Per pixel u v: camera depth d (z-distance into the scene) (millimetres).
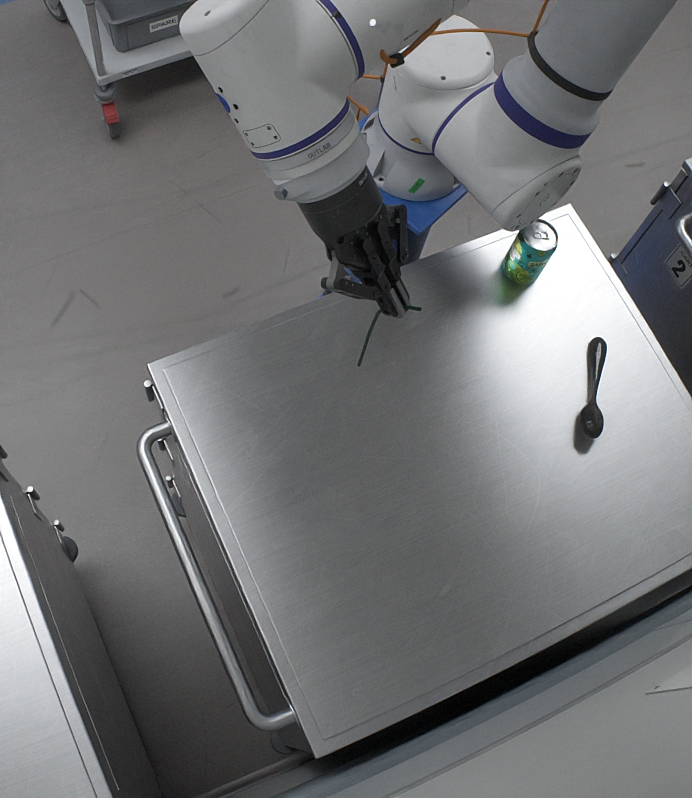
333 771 1314
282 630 1253
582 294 1464
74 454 2397
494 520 1314
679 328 1795
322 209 813
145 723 2125
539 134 1189
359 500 1328
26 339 2529
